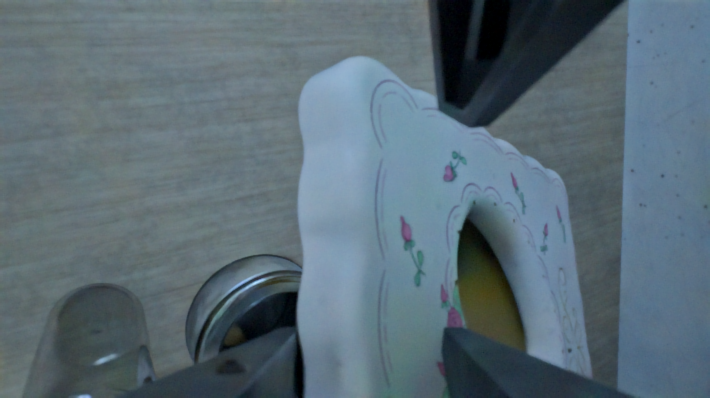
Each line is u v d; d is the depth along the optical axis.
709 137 0.543
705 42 0.528
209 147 0.360
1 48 0.289
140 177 0.338
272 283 0.333
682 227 0.588
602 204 0.628
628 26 0.601
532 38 0.061
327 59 0.398
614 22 0.584
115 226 0.335
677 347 0.623
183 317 0.369
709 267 0.569
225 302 0.321
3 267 0.305
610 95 0.602
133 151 0.334
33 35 0.296
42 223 0.313
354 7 0.404
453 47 0.084
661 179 0.600
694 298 0.592
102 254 0.333
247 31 0.361
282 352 0.099
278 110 0.383
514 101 0.079
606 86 0.595
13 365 0.316
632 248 0.653
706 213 0.561
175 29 0.336
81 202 0.322
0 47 0.288
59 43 0.303
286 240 0.403
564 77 0.553
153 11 0.327
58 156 0.312
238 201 0.377
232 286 0.338
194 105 0.350
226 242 0.377
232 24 0.355
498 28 0.074
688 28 0.541
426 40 0.446
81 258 0.327
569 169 0.582
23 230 0.308
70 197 0.318
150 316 0.356
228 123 0.364
